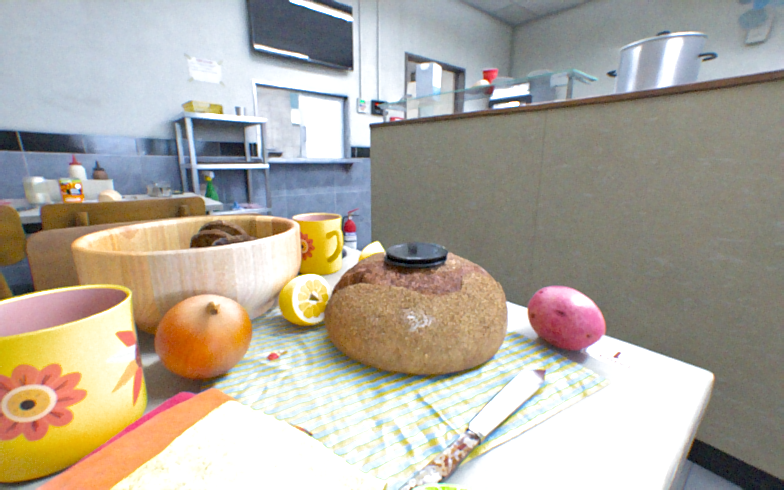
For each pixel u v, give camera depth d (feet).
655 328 3.727
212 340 0.968
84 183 5.495
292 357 1.172
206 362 0.961
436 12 12.304
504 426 0.874
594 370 1.119
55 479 0.649
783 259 2.980
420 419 0.895
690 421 0.912
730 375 3.339
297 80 9.494
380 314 1.084
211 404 0.845
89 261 1.130
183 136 7.997
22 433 0.704
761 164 2.992
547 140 4.315
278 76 9.145
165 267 1.112
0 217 3.437
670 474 0.762
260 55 8.765
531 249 4.695
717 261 3.278
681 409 0.951
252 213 3.048
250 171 8.933
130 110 7.313
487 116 4.913
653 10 11.712
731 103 3.072
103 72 6.959
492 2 13.087
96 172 5.622
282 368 1.107
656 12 11.662
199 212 4.494
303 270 2.005
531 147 4.487
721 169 3.170
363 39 10.594
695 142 3.274
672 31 11.424
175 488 0.591
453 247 5.758
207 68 8.063
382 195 6.996
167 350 0.944
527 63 15.135
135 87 7.302
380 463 0.764
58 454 0.736
